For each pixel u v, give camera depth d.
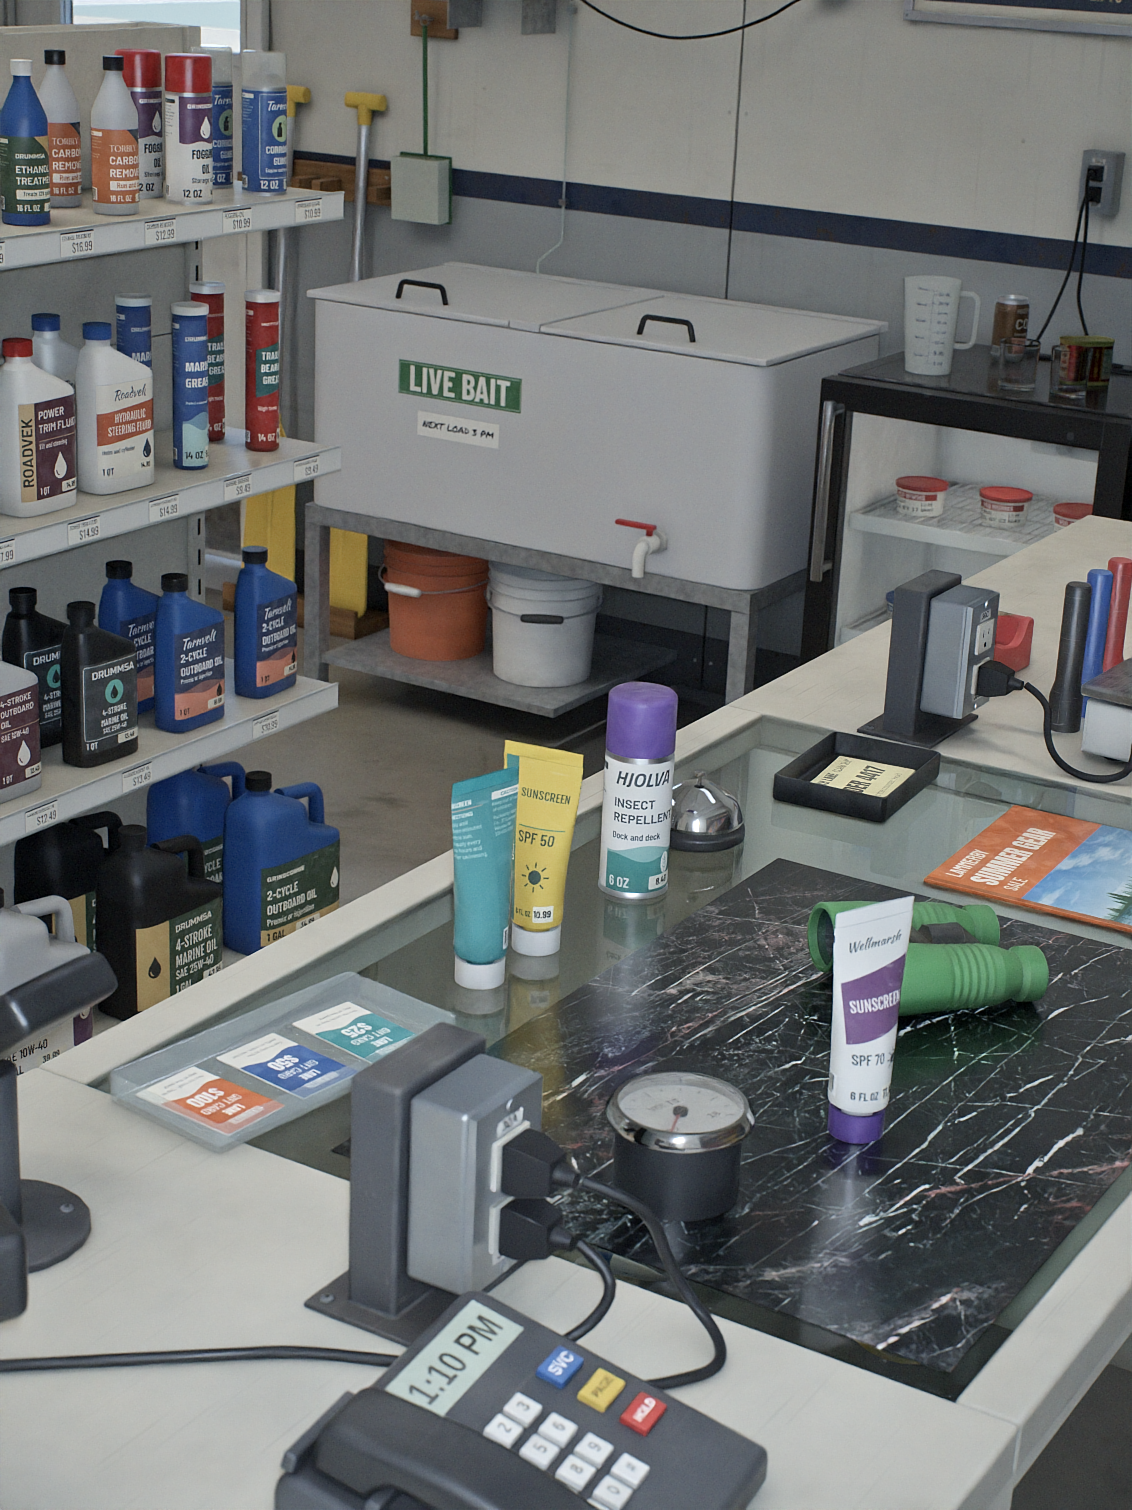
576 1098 1.692
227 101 3.597
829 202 5.103
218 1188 1.559
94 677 3.451
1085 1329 1.449
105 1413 1.330
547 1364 1.292
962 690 2.405
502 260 5.559
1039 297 4.919
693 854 4.677
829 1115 1.658
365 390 5.134
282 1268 1.474
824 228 5.124
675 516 4.820
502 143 5.479
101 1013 3.615
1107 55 4.721
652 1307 1.451
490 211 5.542
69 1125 1.628
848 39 4.988
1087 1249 1.535
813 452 4.884
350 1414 1.178
